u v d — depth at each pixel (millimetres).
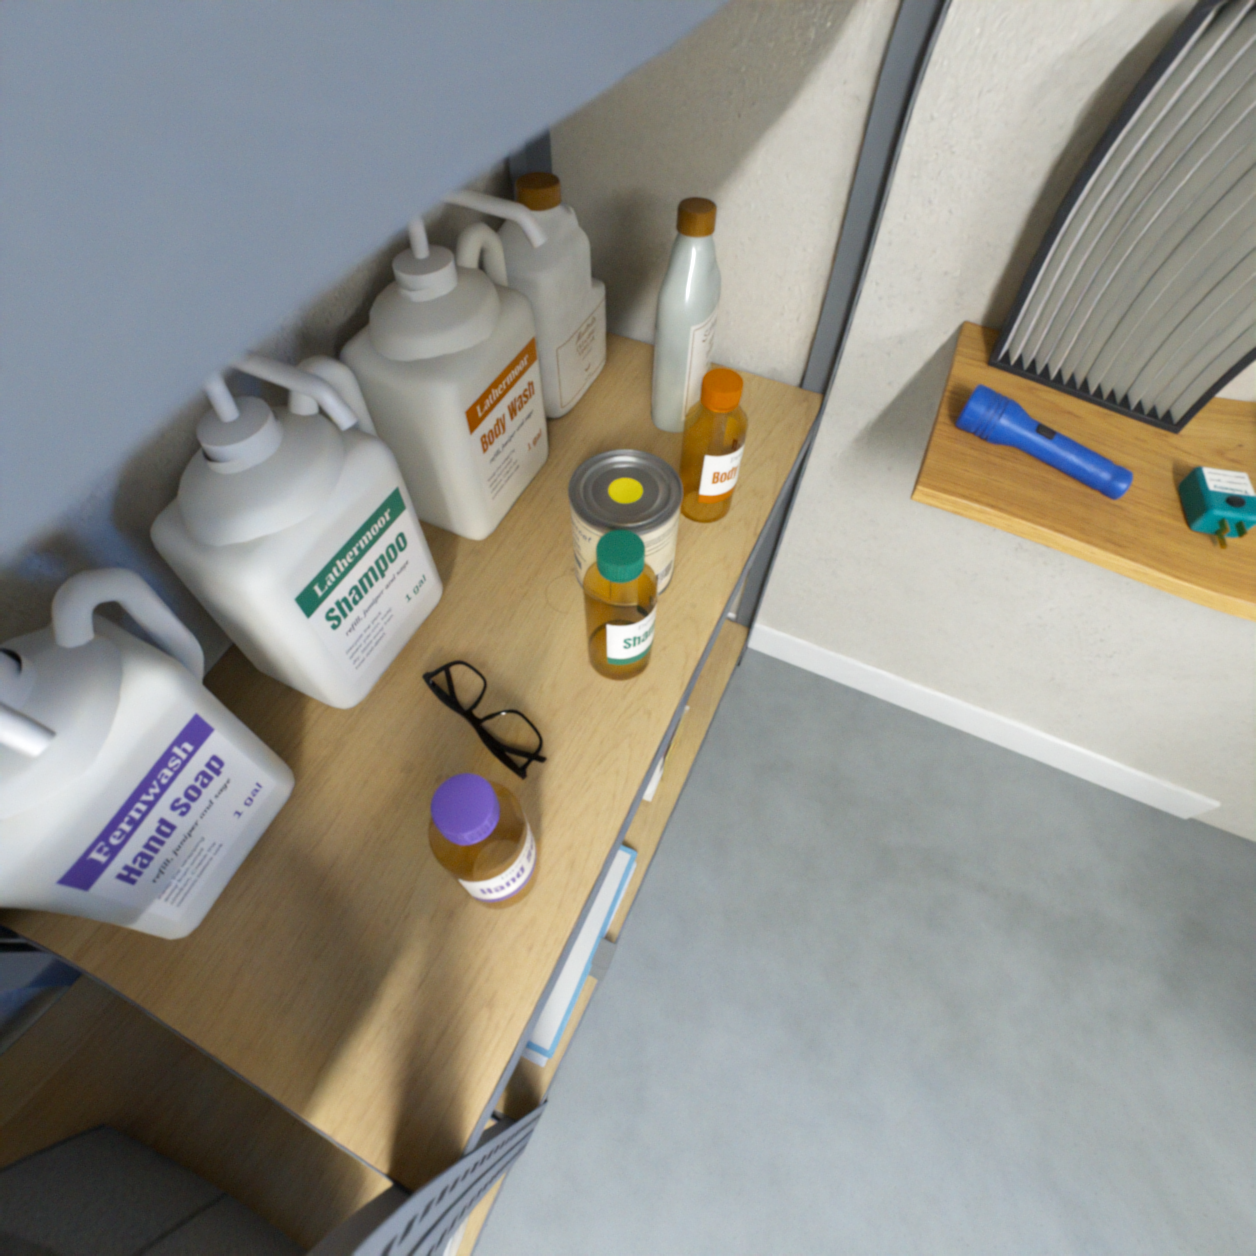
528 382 676
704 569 718
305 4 64
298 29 64
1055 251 613
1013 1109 983
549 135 765
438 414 581
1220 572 552
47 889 368
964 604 1092
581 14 102
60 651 379
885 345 820
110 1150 534
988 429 611
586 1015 1064
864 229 701
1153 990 1074
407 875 544
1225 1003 1073
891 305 779
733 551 732
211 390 418
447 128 86
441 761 598
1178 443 643
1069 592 976
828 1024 1056
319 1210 528
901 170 660
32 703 356
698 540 741
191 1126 557
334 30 67
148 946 507
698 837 1220
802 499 1070
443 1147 441
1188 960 1100
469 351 581
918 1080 1005
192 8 57
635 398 871
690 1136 969
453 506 682
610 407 861
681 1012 1067
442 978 503
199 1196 519
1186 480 594
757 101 667
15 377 53
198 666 486
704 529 750
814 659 1374
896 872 1188
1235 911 1146
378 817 570
